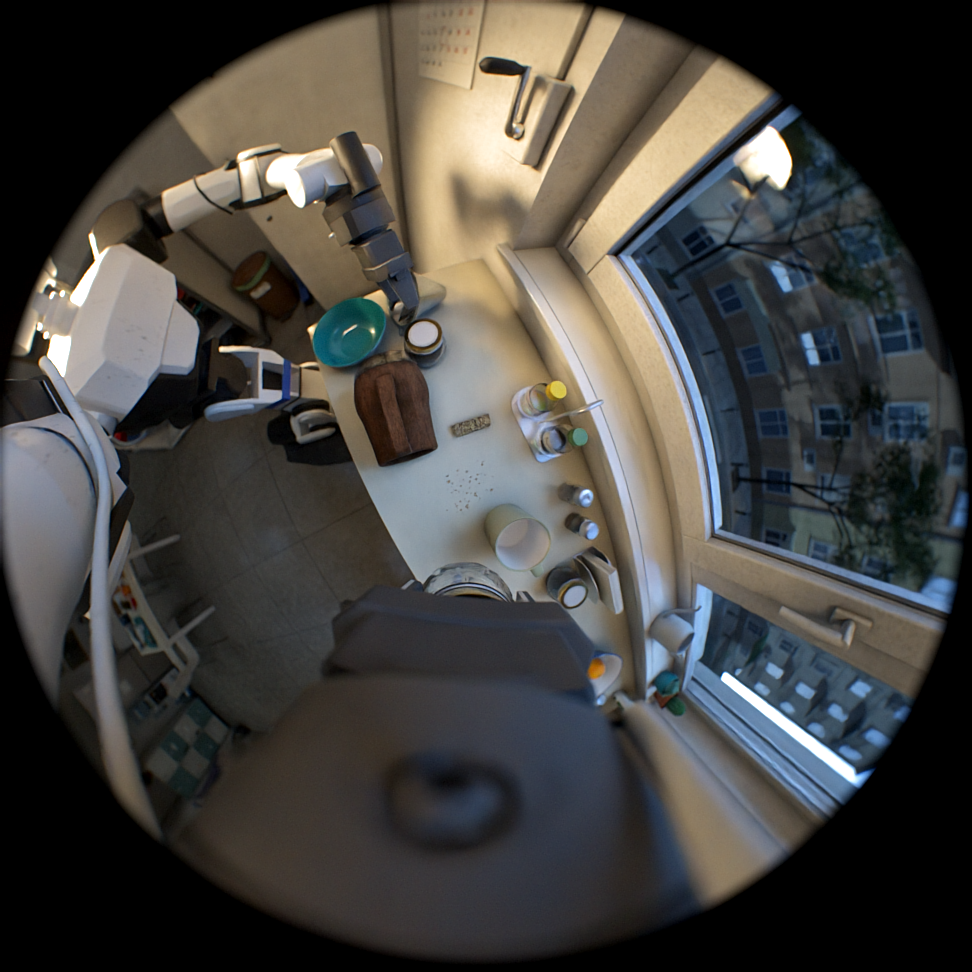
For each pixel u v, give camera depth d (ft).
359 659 0.178
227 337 3.032
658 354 0.963
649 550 1.466
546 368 1.657
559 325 1.229
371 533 4.463
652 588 1.518
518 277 1.176
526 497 1.722
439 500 1.640
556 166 0.444
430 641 0.239
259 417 3.854
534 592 1.808
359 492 4.363
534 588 1.804
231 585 3.976
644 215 0.488
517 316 1.589
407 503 1.612
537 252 1.160
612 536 1.827
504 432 1.658
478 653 0.226
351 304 1.249
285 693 4.411
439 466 1.620
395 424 1.061
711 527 1.088
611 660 1.877
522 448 1.685
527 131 0.271
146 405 0.383
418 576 1.668
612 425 1.329
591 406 0.988
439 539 1.665
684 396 0.969
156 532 3.207
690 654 1.475
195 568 3.687
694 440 1.002
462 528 1.679
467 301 1.528
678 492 1.243
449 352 1.554
